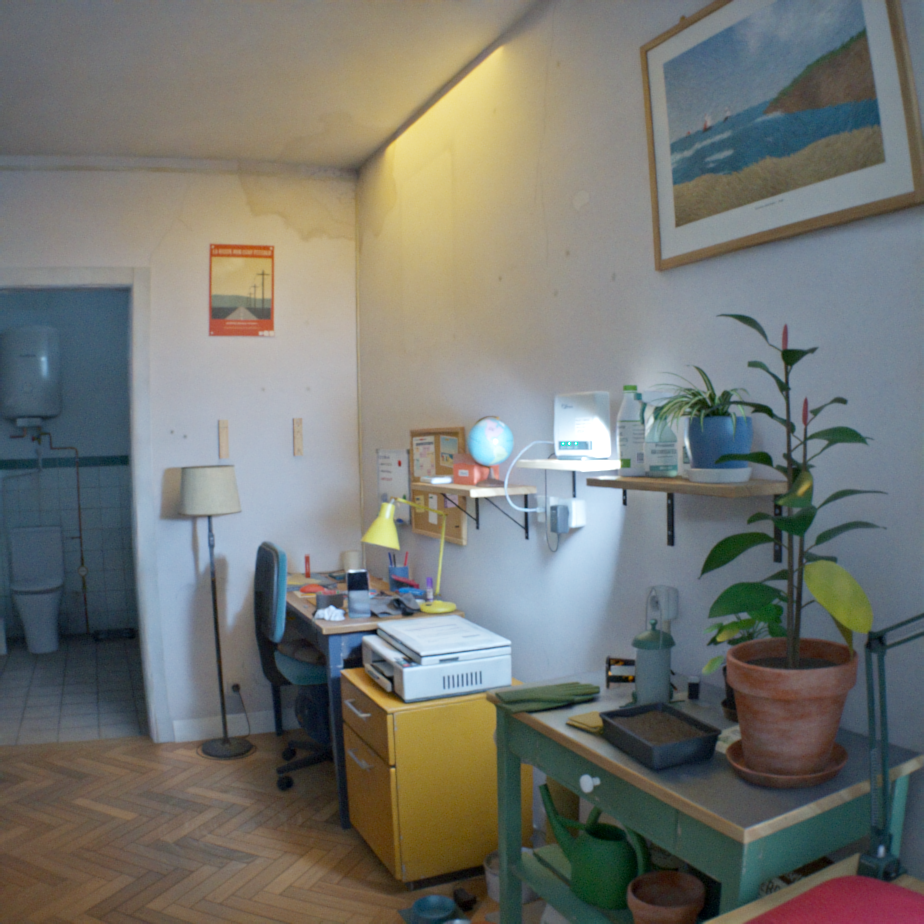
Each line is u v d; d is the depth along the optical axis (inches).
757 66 59.18
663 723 54.69
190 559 140.86
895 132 48.31
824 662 49.61
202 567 141.78
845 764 47.87
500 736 68.22
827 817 45.08
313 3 87.56
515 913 68.51
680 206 69.40
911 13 45.97
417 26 95.23
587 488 85.96
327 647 106.49
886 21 47.40
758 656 52.03
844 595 45.15
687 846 46.57
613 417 81.29
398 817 88.90
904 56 46.39
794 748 45.53
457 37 98.74
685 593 72.03
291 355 147.99
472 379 109.77
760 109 59.50
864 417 53.62
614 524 81.75
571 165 85.77
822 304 56.51
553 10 86.86
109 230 133.27
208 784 121.11
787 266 59.37
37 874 87.74
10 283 125.71
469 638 96.31
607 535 82.91
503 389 101.99
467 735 92.22
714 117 64.39
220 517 143.07
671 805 46.59
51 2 78.57
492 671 93.96
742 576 65.37
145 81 104.23
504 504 102.83
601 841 60.35
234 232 142.83
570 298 87.41
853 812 46.19
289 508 148.39
